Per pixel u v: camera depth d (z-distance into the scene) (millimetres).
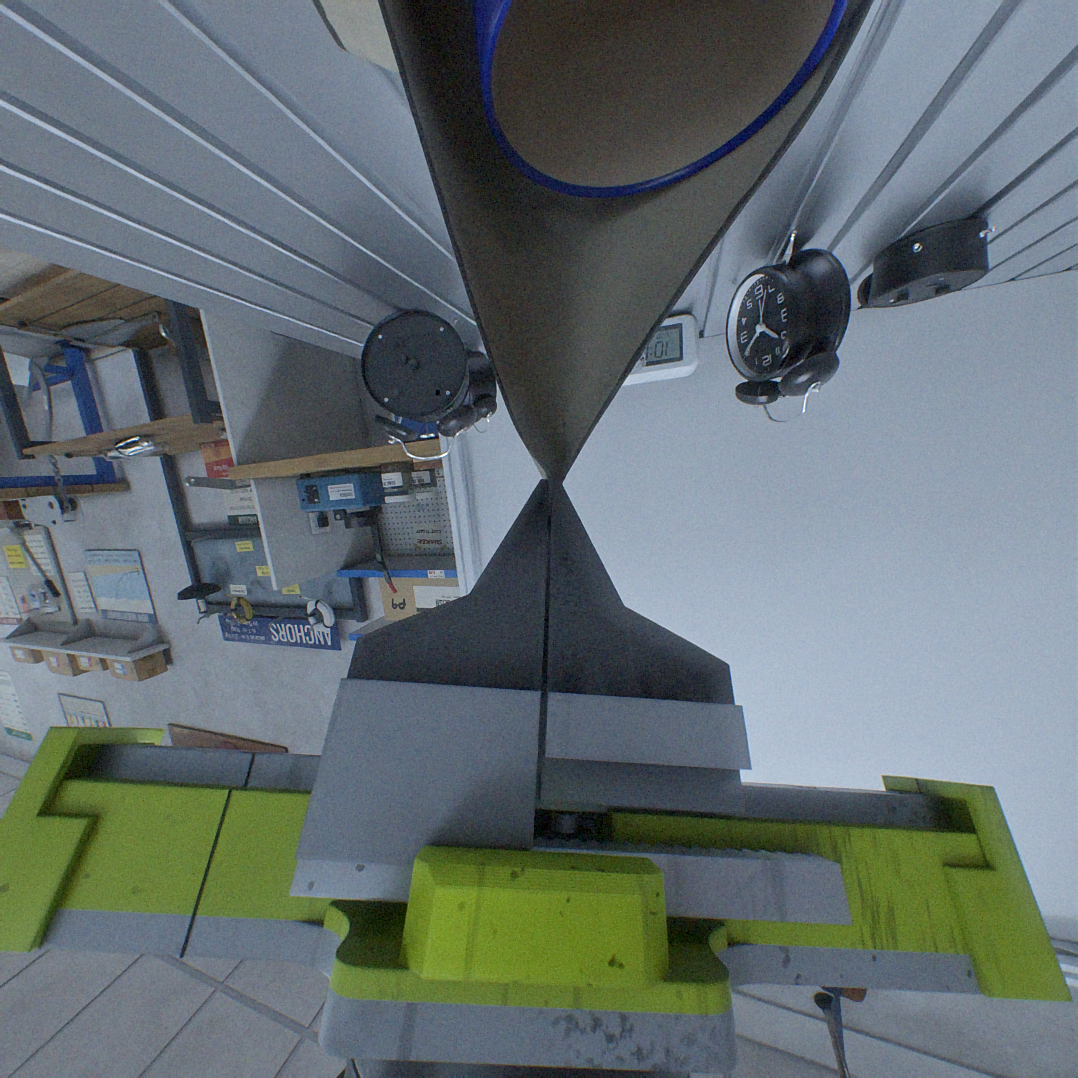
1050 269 508
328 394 1629
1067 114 254
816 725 724
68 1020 1933
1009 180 316
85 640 2897
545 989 51
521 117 119
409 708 74
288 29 167
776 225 349
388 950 55
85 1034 1875
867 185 306
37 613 3165
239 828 73
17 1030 1913
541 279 156
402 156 238
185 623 2574
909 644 654
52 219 262
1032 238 419
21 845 69
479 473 837
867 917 73
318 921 69
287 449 1454
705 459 696
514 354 132
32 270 1586
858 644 677
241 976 2044
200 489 2273
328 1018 50
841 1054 1464
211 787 77
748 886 66
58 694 3348
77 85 181
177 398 2189
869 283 466
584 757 72
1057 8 188
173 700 2800
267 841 73
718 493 700
